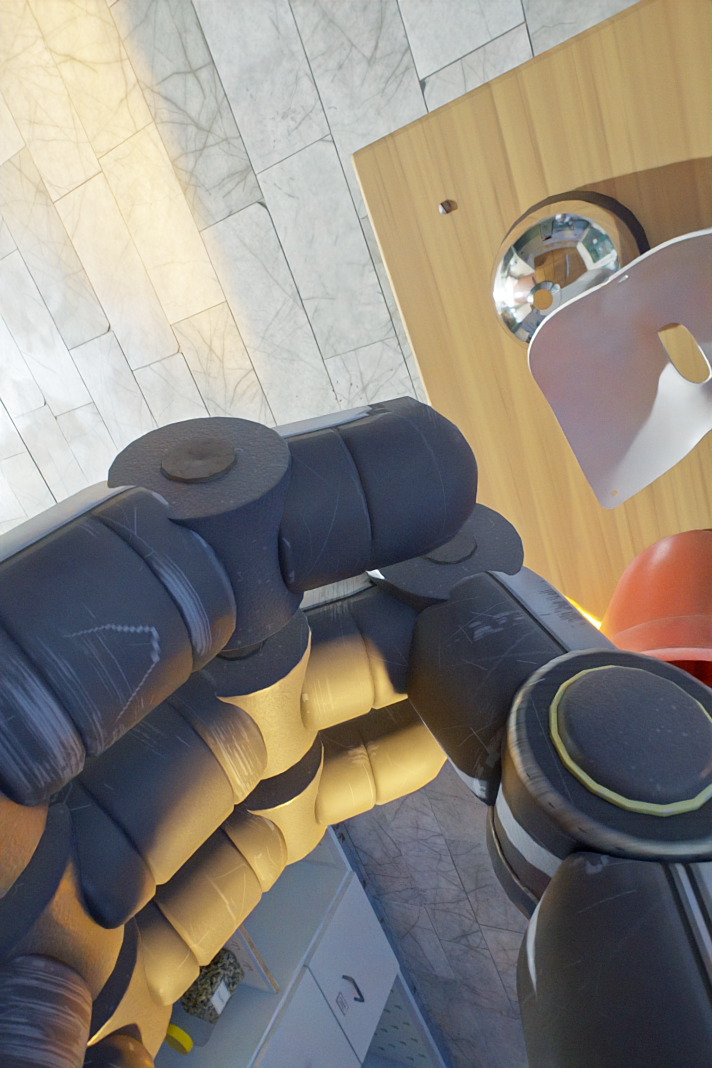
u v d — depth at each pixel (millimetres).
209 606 69
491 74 1025
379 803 122
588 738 73
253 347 1444
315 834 121
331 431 81
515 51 999
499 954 2090
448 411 452
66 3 1270
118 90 1306
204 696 87
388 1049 2519
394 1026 2410
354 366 1359
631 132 338
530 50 990
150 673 65
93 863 74
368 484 78
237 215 1317
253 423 82
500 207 380
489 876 1932
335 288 1298
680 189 340
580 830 69
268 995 1769
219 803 86
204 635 70
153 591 65
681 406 373
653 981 58
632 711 75
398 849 2066
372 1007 2046
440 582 100
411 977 2393
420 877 2084
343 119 1149
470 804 1823
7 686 56
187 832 83
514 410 432
